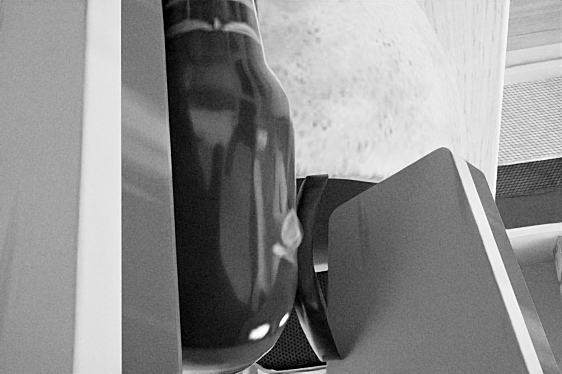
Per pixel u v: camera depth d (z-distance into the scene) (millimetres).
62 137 57
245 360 79
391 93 208
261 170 74
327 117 199
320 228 306
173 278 53
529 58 1989
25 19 74
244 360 79
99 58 61
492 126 444
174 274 54
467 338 90
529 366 84
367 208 110
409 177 107
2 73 72
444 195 101
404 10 227
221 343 76
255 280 76
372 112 204
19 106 66
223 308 75
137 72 64
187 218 72
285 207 77
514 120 1976
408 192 106
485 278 92
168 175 59
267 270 76
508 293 91
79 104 57
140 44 66
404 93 211
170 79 73
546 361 88
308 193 100
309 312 97
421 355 94
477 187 103
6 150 64
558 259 1923
